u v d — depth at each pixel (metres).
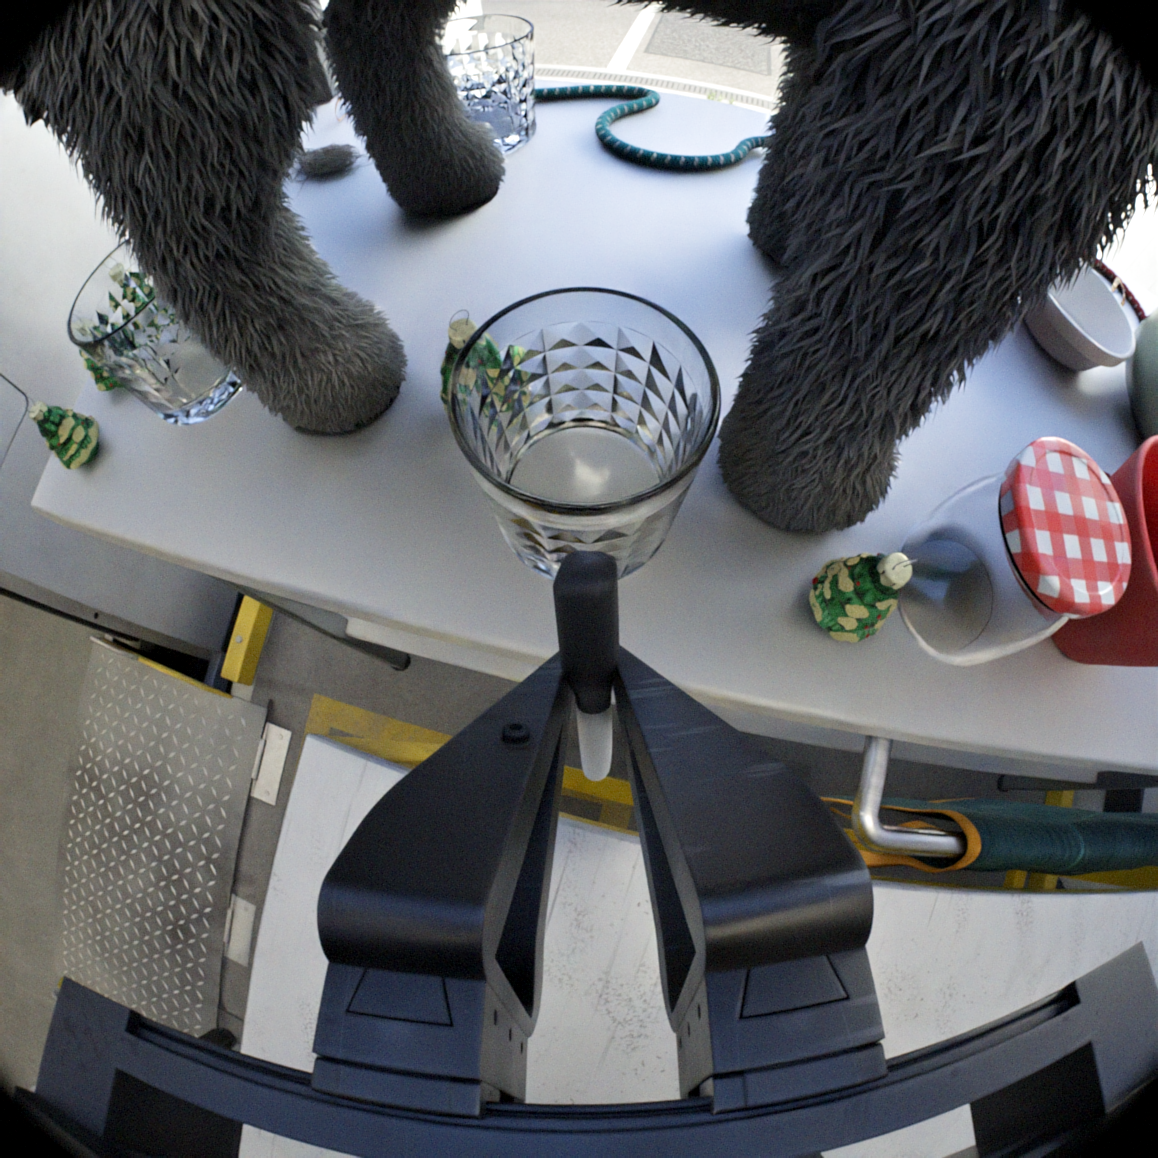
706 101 0.365
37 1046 0.733
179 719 1.014
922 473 0.268
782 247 0.286
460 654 0.752
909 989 0.207
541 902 0.090
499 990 0.060
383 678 1.044
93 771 0.978
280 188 0.155
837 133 0.092
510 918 0.087
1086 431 0.277
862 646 0.245
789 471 0.208
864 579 0.205
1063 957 0.200
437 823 0.069
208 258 0.159
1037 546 0.152
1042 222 0.072
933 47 0.056
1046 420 0.278
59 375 0.642
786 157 0.232
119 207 0.121
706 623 0.250
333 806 0.240
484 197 0.317
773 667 0.244
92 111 0.082
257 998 0.211
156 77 0.077
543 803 0.102
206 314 0.183
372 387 0.254
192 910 0.903
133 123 0.092
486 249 0.312
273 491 0.271
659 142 0.344
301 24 0.092
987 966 0.205
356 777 0.243
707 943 0.052
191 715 1.017
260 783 0.986
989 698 0.236
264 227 0.171
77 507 0.275
